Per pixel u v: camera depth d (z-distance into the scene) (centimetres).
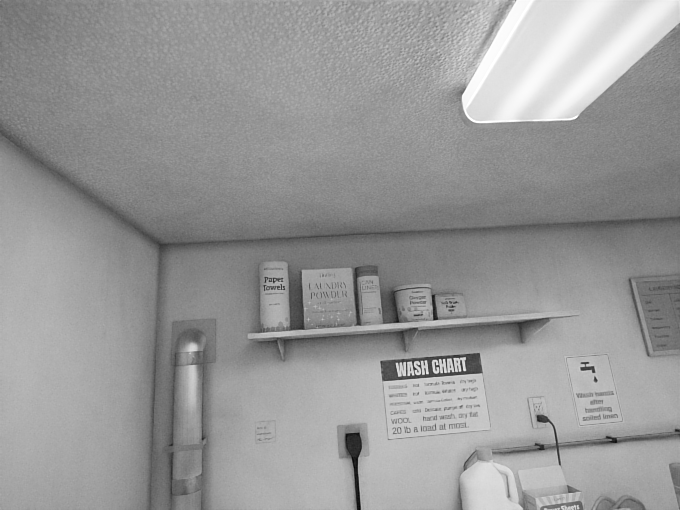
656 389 164.5
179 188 113.9
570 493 129.3
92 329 112.0
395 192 128.9
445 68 72.7
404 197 133.8
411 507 148.0
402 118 87.5
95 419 110.9
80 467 102.8
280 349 145.0
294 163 104.3
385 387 157.9
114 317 124.7
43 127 81.0
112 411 120.3
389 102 81.5
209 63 67.1
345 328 137.1
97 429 111.6
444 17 61.3
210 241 166.3
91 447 108.2
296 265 168.0
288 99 78.1
